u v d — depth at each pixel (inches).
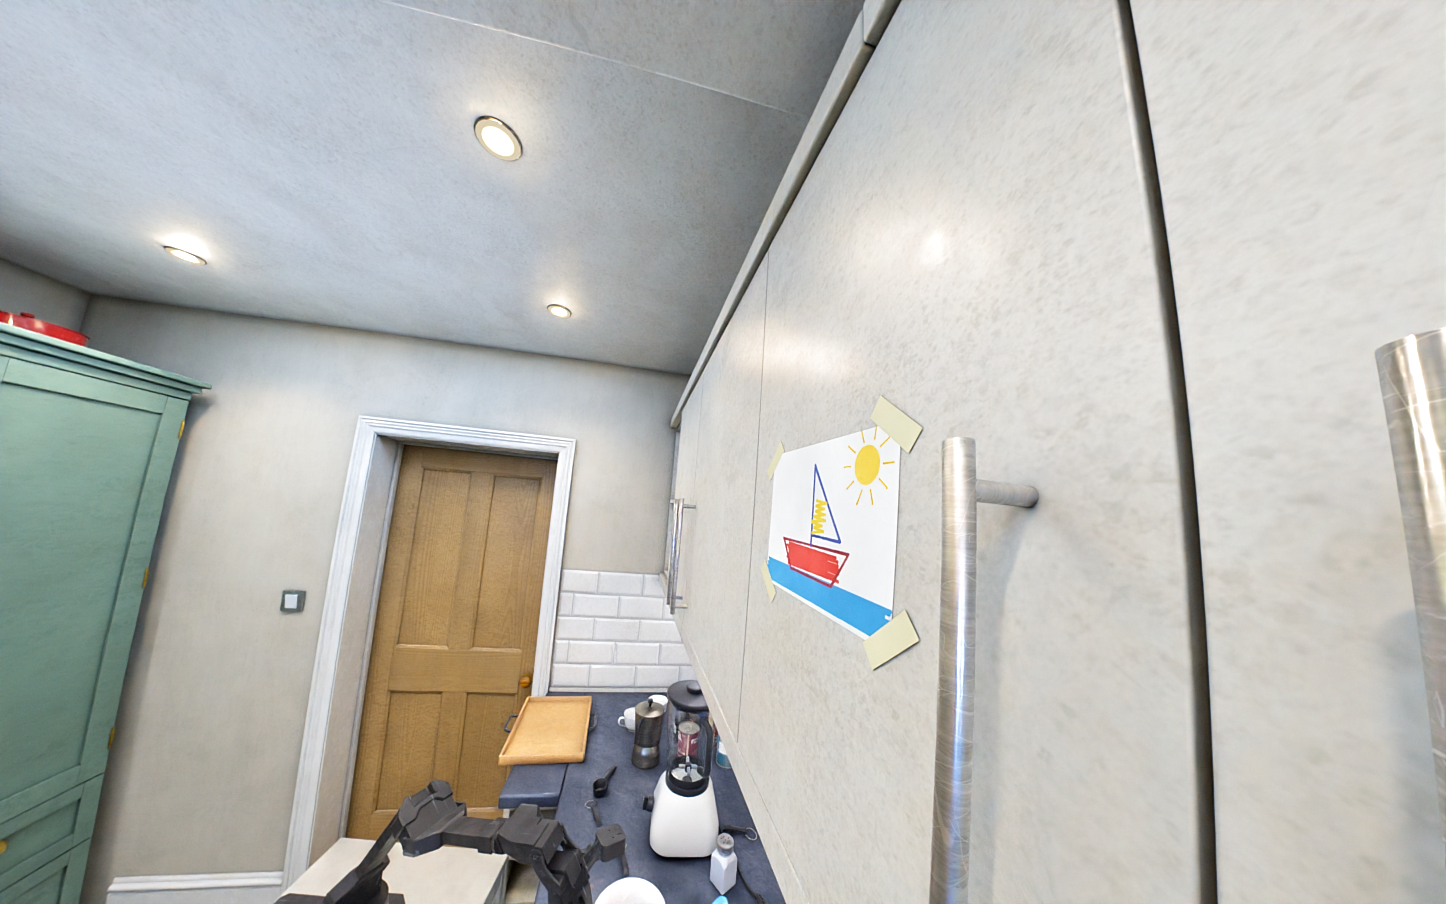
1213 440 3.78
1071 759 4.72
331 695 55.29
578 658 63.11
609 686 63.67
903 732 7.70
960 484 5.27
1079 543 4.96
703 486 33.79
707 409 35.81
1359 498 2.89
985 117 7.07
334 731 56.13
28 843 39.48
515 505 71.33
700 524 33.34
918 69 9.21
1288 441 3.28
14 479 36.95
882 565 9.02
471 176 29.90
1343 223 3.05
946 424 7.53
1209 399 3.83
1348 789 2.78
